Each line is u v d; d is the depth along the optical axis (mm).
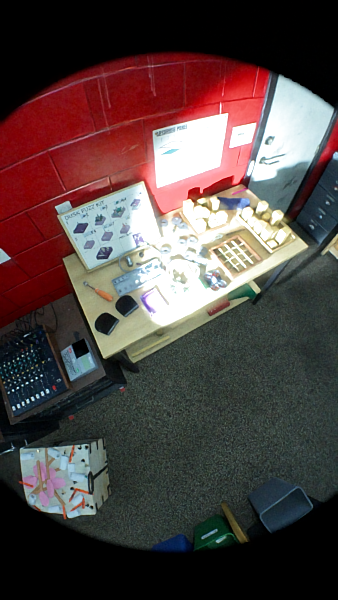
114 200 1037
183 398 1679
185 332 1659
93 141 804
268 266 1173
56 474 1131
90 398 1565
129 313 1043
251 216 1329
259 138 1186
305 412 1615
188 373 1760
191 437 1559
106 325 1012
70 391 1069
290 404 1645
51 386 1028
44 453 1179
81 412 1631
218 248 1205
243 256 1191
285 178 1682
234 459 1489
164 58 641
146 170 1041
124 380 1560
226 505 1292
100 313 1060
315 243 2338
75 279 1144
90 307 1074
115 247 1157
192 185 1275
